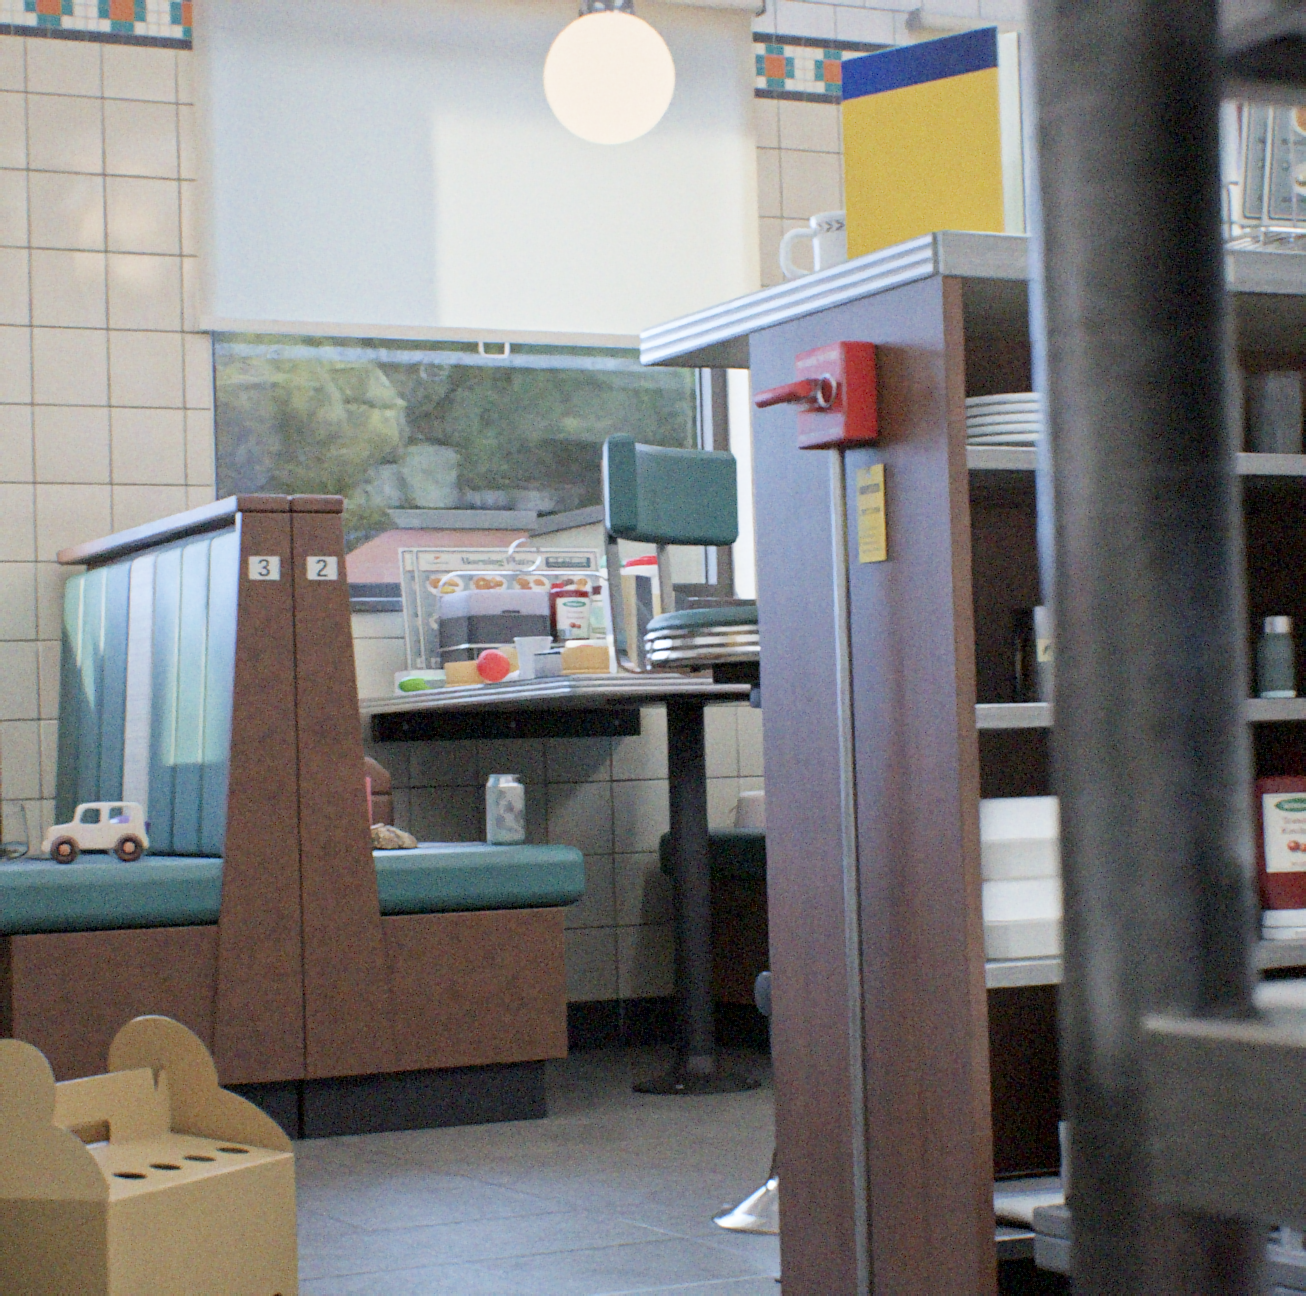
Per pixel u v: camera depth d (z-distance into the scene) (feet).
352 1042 15.948
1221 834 1.953
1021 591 10.958
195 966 15.625
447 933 16.268
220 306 19.723
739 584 21.670
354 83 20.234
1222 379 1.978
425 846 17.229
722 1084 17.625
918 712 9.575
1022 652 9.901
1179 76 1.970
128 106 19.592
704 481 13.150
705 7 21.403
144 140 19.628
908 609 9.625
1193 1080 1.845
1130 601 1.951
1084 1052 1.967
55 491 19.234
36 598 19.147
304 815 15.897
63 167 19.374
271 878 15.796
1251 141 10.291
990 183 10.020
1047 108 1.997
